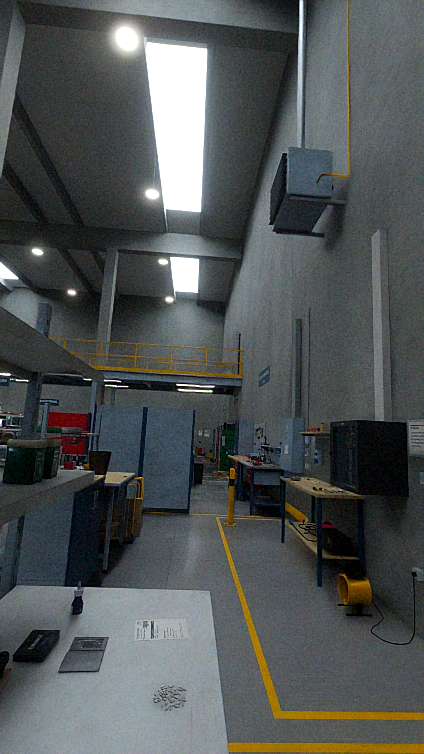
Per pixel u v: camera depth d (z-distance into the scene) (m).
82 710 0.695
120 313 25.061
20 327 0.661
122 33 7.072
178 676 0.807
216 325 25.367
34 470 0.893
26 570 2.638
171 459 6.631
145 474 6.559
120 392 24.198
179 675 0.810
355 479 3.010
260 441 9.401
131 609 1.098
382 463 3.002
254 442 10.279
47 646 0.868
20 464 0.884
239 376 13.805
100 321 15.575
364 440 3.023
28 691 0.737
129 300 25.250
